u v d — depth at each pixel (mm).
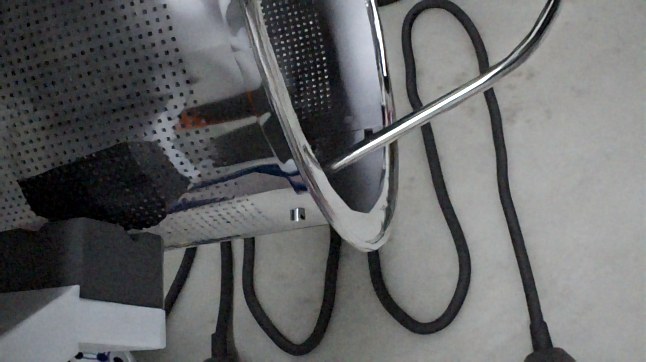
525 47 100
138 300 95
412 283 407
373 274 410
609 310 367
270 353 414
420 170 438
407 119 102
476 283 396
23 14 89
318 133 143
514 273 392
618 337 359
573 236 391
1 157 96
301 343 411
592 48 439
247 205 100
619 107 416
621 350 356
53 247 90
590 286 375
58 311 83
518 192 412
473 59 462
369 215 114
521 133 428
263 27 83
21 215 102
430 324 387
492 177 421
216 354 399
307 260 434
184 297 448
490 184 420
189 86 87
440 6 485
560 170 410
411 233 421
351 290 417
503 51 458
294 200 99
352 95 145
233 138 90
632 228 382
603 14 448
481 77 101
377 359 394
